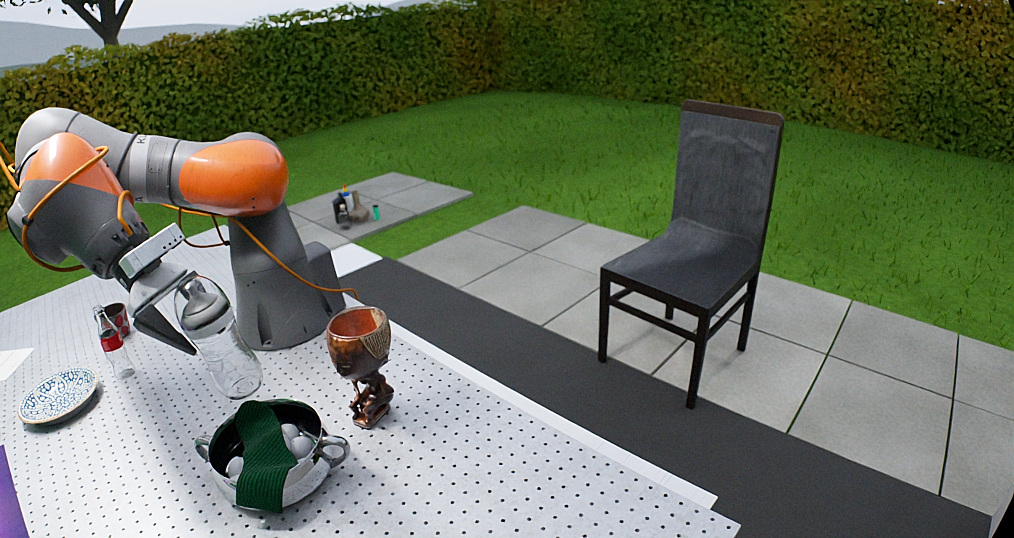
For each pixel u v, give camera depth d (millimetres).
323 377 987
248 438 781
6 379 985
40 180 524
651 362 2155
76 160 555
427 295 2838
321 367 1017
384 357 819
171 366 1035
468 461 773
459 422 854
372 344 784
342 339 772
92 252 558
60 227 540
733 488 1508
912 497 1309
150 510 677
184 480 739
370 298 2851
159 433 840
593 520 654
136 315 569
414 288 2921
